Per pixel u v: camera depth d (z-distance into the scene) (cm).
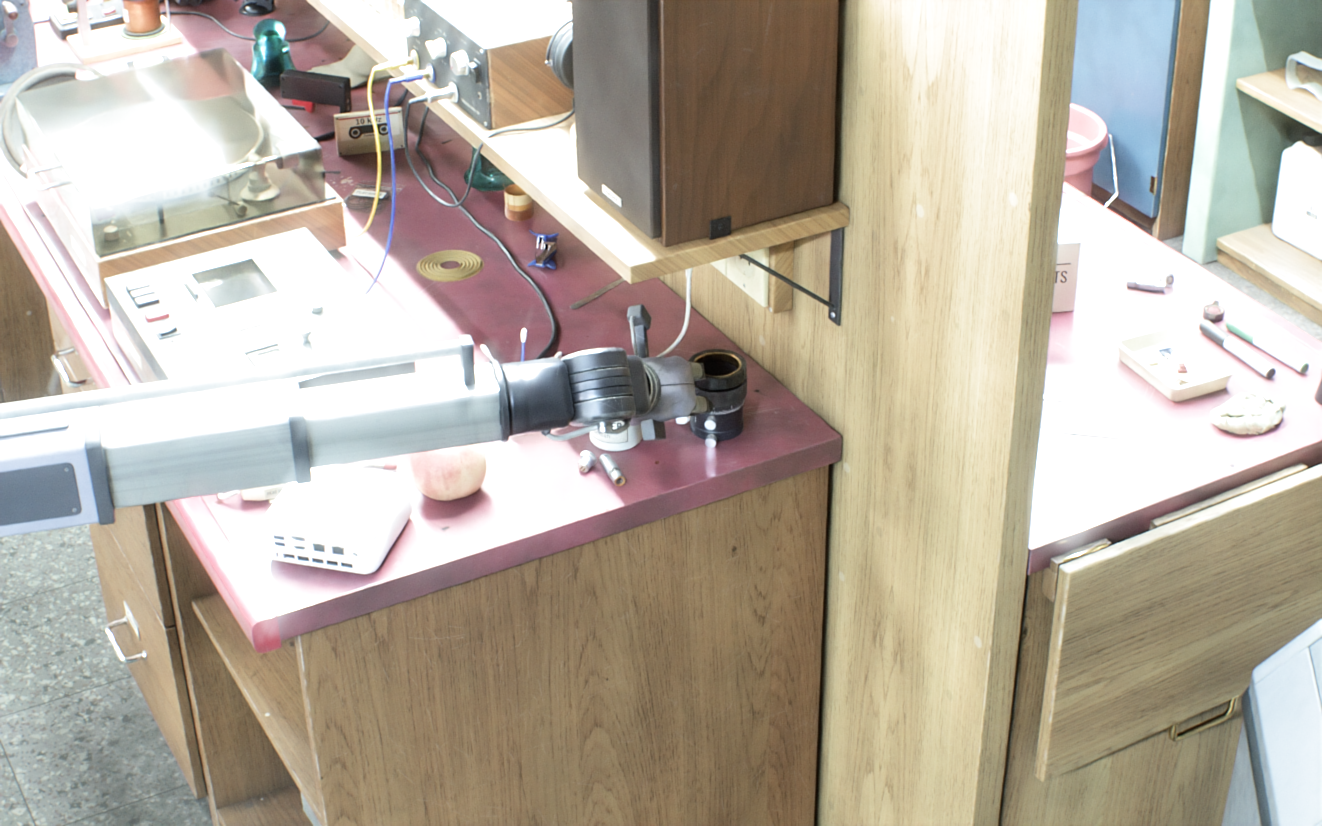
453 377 206.3
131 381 252.2
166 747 320.8
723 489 234.8
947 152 205.5
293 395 201.8
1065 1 185.7
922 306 217.5
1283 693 224.1
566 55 236.9
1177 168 454.6
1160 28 437.6
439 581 220.8
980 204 202.9
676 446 238.6
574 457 236.9
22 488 193.9
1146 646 232.2
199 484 199.7
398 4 268.0
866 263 225.3
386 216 289.4
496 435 206.5
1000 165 198.0
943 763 239.6
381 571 218.6
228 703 289.4
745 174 217.4
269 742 296.3
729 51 209.1
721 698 252.3
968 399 214.4
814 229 224.1
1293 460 235.4
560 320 263.7
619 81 213.0
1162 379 243.5
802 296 240.1
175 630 282.7
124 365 255.6
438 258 277.9
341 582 217.0
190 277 255.2
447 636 226.2
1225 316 261.1
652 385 215.6
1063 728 231.6
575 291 270.2
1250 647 243.1
